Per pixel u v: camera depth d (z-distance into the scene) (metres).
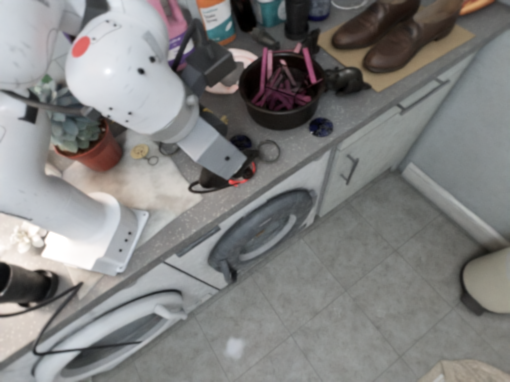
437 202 1.437
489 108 0.976
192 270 0.916
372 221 1.455
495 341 1.165
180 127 0.299
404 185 1.530
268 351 1.232
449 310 1.234
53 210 0.393
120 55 0.221
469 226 1.347
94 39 0.219
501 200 1.142
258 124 0.669
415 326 1.219
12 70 0.197
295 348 1.227
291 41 0.798
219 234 0.826
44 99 0.488
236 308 1.327
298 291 1.334
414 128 1.137
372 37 0.737
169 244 0.551
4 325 0.511
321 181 1.027
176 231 0.562
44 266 0.556
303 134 0.642
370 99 0.669
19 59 0.195
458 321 1.212
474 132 1.072
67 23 0.256
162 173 0.630
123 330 1.068
